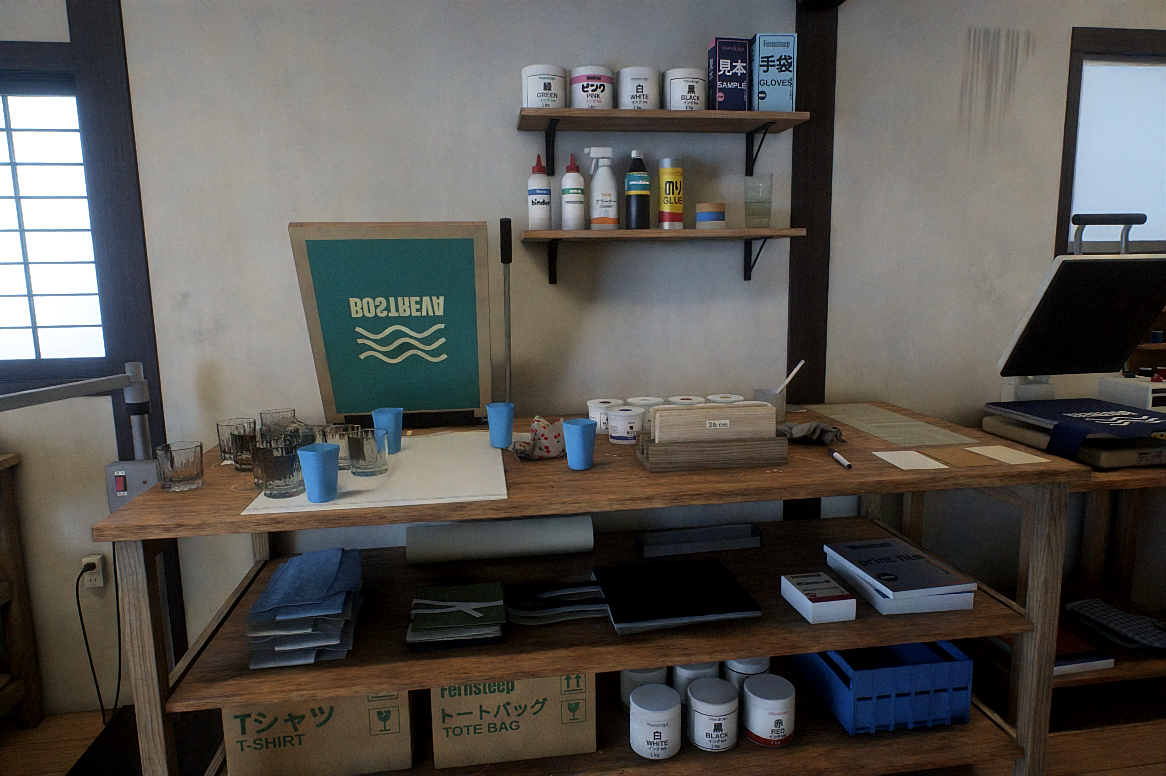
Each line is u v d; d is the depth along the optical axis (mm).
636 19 2024
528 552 1989
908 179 2206
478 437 1857
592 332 2136
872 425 1932
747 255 2162
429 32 1953
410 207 2011
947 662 1708
